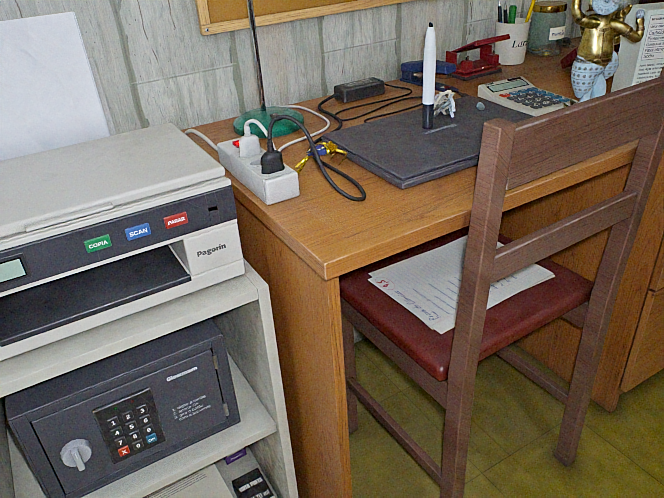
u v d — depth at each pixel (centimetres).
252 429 97.3
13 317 73.4
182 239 77.3
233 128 108.6
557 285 107.2
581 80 93.1
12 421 76.2
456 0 132.9
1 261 65.1
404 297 106.7
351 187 83.2
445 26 134.4
